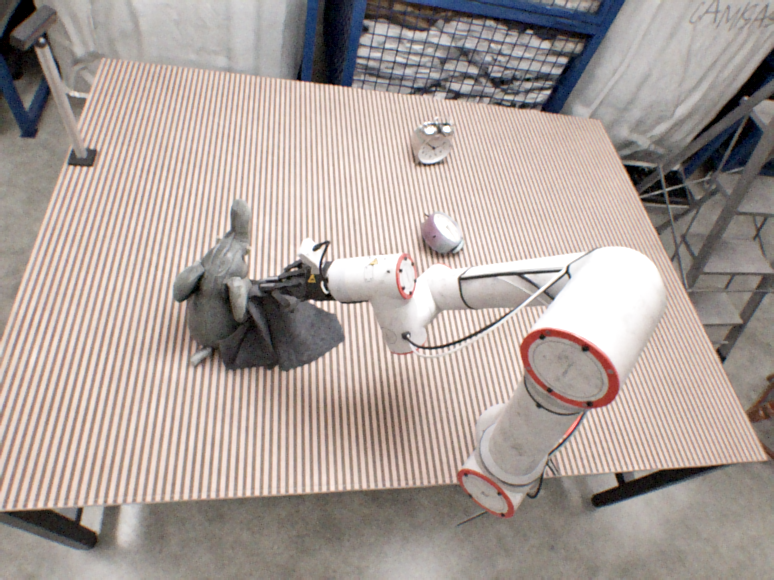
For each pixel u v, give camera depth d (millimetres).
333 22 2412
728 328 2466
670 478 1466
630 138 2445
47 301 1056
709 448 1211
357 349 1154
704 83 2232
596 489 1850
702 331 1424
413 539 1620
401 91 2036
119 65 1511
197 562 1457
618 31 2070
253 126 1488
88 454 914
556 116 1874
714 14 1983
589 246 1517
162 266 1163
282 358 1076
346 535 1584
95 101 1407
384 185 1470
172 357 1049
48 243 1131
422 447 1059
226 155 1400
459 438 1088
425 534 1636
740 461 1210
